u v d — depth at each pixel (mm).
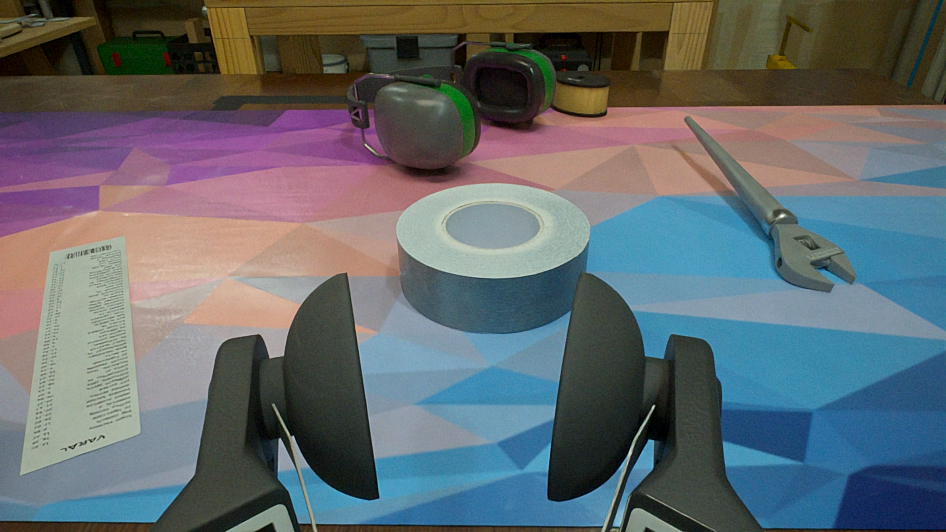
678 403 86
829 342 380
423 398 344
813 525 272
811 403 336
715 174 605
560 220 430
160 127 753
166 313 417
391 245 493
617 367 90
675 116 760
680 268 457
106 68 2737
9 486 296
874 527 271
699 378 90
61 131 745
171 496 290
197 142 705
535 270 375
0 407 342
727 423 324
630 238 497
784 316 404
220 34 996
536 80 669
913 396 339
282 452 312
